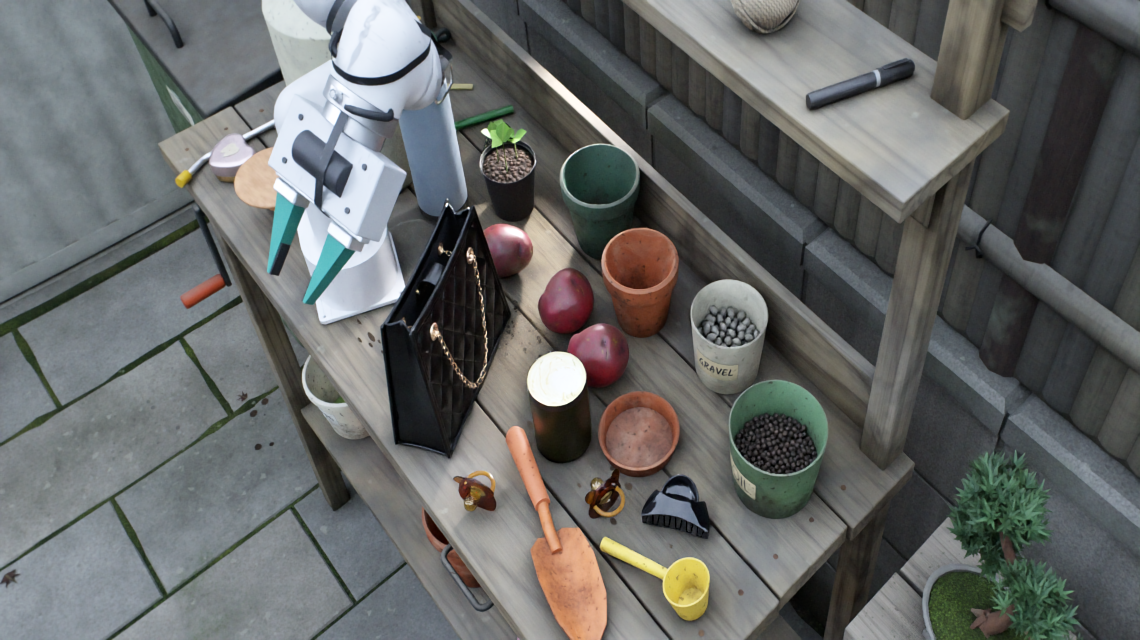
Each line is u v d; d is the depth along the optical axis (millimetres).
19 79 2421
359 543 2263
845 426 1360
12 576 2213
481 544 1253
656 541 1257
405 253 1535
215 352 2566
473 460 1324
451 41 1833
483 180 1629
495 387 1393
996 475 1051
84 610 2170
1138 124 1092
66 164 2577
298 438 2421
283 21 1402
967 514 1137
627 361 1375
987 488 1047
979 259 1355
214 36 1862
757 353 1352
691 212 1457
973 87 930
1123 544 1344
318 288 1066
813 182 1555
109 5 2473
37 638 2136
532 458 1281
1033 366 1361
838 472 1318
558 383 1258
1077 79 1107
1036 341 1338
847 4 1057
